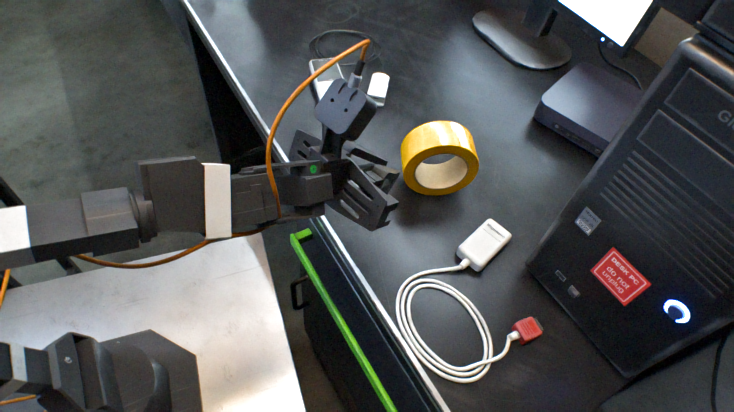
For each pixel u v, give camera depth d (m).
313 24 0.959
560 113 0.777
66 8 2.189
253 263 0.771
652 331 0.474
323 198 0.440
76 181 1.553
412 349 0.543
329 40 0.928
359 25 0.973
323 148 0.448
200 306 0.715
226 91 1.392
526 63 0.927
